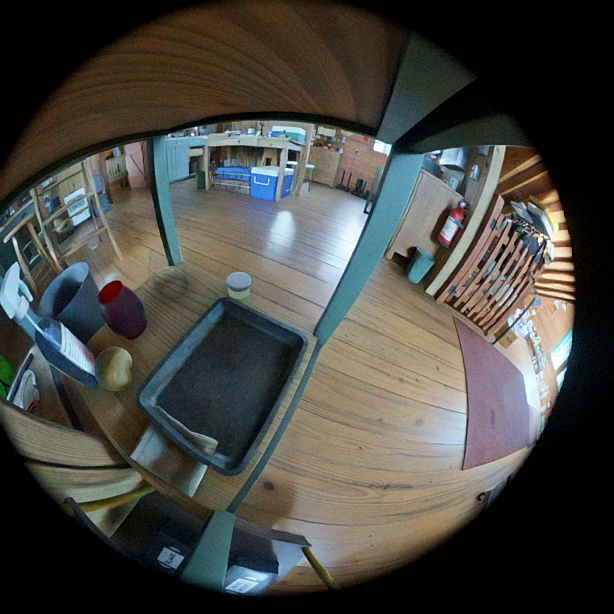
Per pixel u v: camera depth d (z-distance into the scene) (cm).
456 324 82.9
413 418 43.4
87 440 10.4
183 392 25.6
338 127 14.6
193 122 19.9
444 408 43.5
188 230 117.9
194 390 26.4
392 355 64.7
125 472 12.3
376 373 58.6
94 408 17.2
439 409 43.7
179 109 11.2
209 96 8.9
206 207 154.1
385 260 124.4
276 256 104.1
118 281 74.5
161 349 30.8
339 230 148.7
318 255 111.4
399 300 91.8
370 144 244.7
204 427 22.1
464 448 23.3
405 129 6.3
